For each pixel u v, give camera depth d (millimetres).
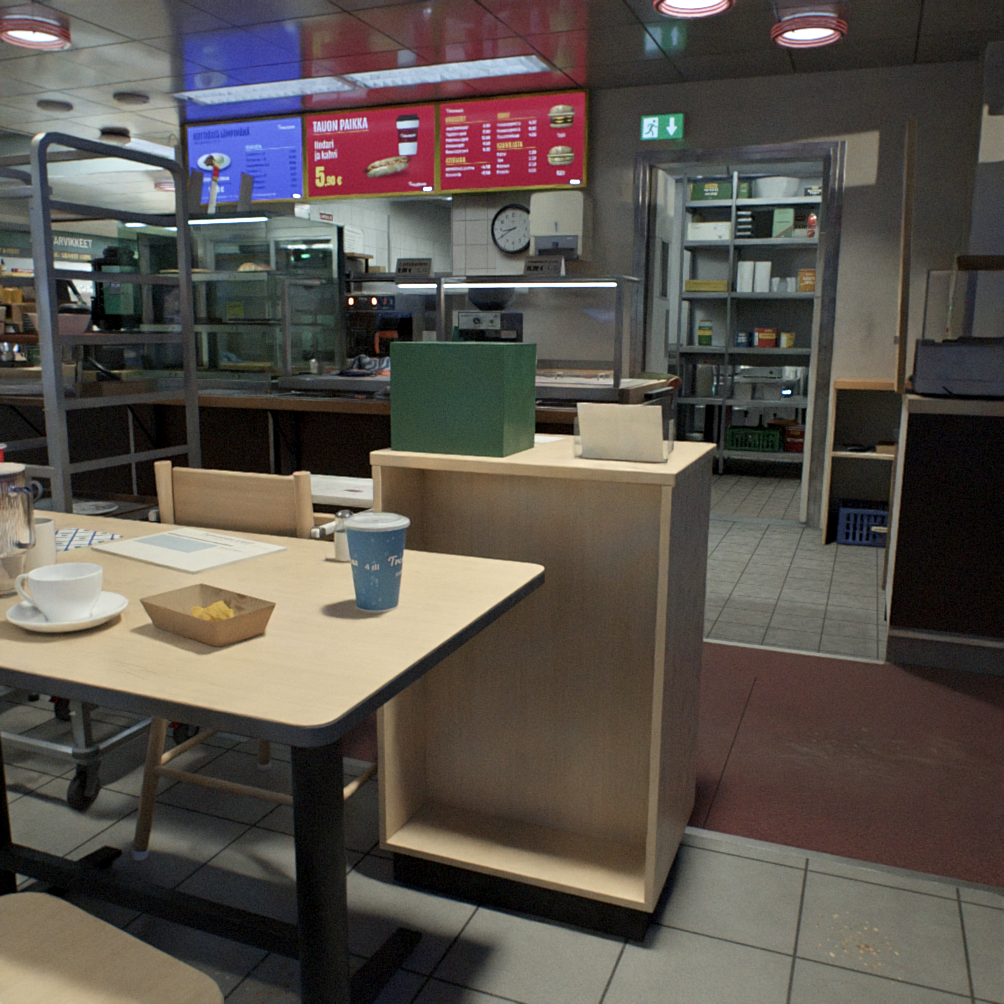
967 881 1919
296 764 1334
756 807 2221
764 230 7251
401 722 1899
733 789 2308
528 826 1944
